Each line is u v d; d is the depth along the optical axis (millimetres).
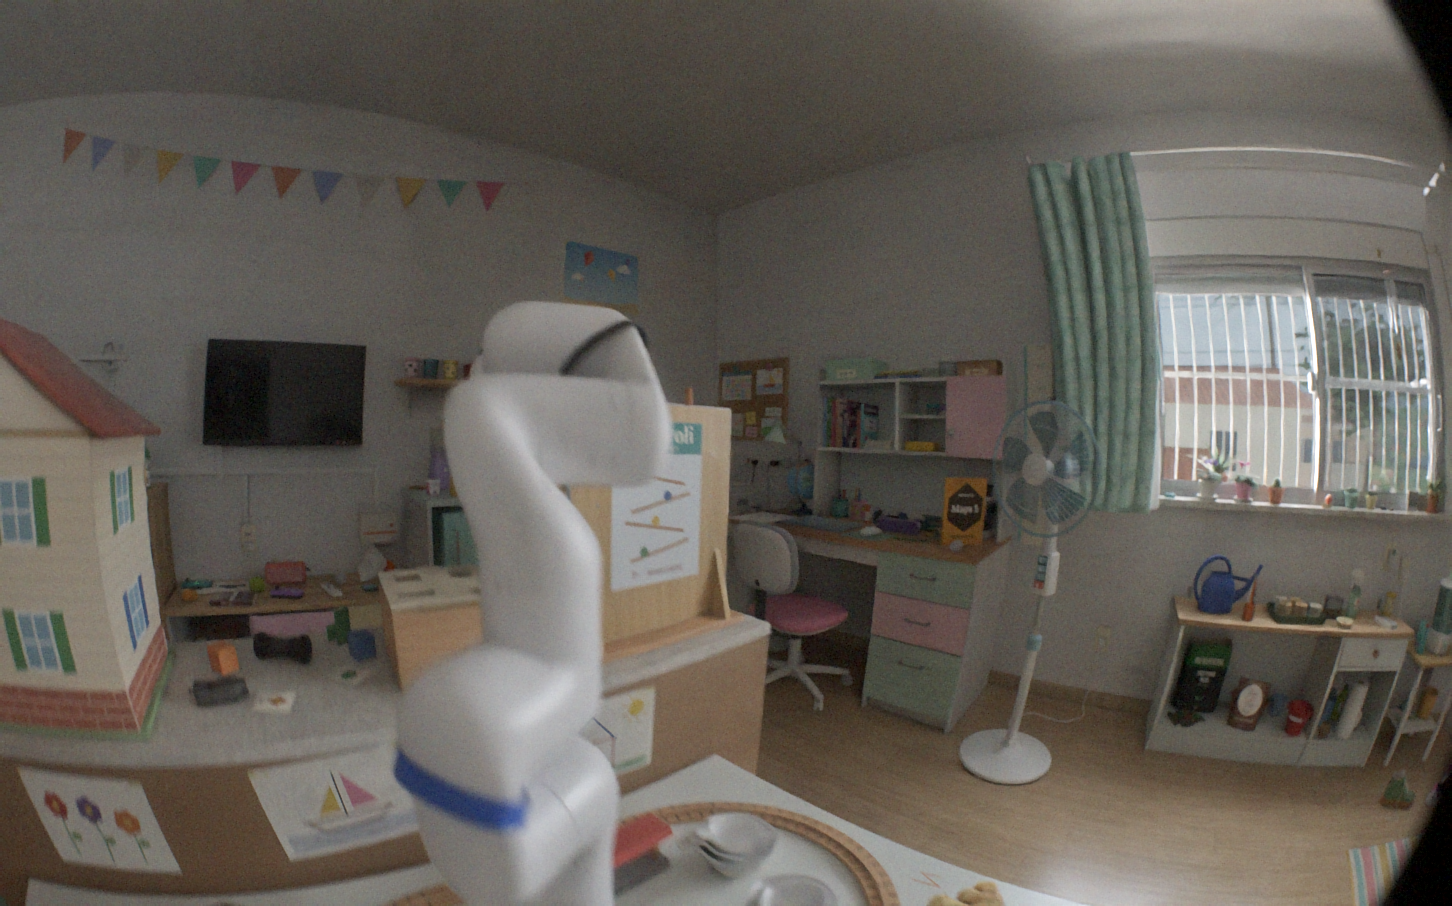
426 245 2216
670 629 881
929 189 2305
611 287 2928
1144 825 851
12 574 209
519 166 2492
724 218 3424
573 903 320
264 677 542
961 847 1058
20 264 818
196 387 1558
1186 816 785
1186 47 848
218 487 1642
